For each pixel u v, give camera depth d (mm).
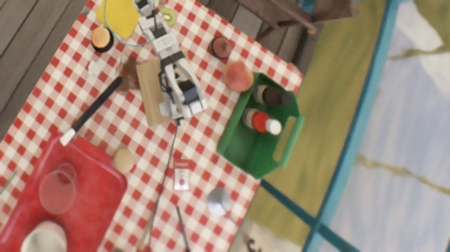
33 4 1543
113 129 699
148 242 631
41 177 666
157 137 693
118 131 697
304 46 1424
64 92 722
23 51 1479
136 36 758
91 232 634
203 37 756
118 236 635
